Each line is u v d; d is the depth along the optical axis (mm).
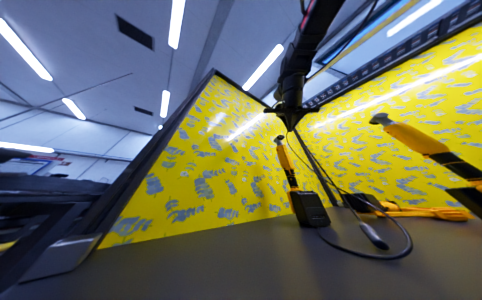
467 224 216
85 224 122
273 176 432
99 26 2170
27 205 312
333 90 1593
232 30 2244
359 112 719
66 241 99
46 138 3803
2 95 3588
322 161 765
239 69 2936
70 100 3775
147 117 4658
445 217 244
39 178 320
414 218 274
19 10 1974
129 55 2618
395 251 117
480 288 70
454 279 78
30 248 259
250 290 71
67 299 66
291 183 297
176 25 2111
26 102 3835
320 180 700
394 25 1518
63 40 2356
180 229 184
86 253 104
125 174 164
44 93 3538
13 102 3799
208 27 2200
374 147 593
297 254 114
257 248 128
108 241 138
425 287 72
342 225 220
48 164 1038
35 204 315
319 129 886
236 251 122
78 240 101
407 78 610
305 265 96
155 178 204
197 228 198
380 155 562
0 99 3675
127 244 143
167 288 74
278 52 2528
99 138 4620
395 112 588
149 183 195
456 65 500
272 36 2336
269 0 1905
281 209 352
